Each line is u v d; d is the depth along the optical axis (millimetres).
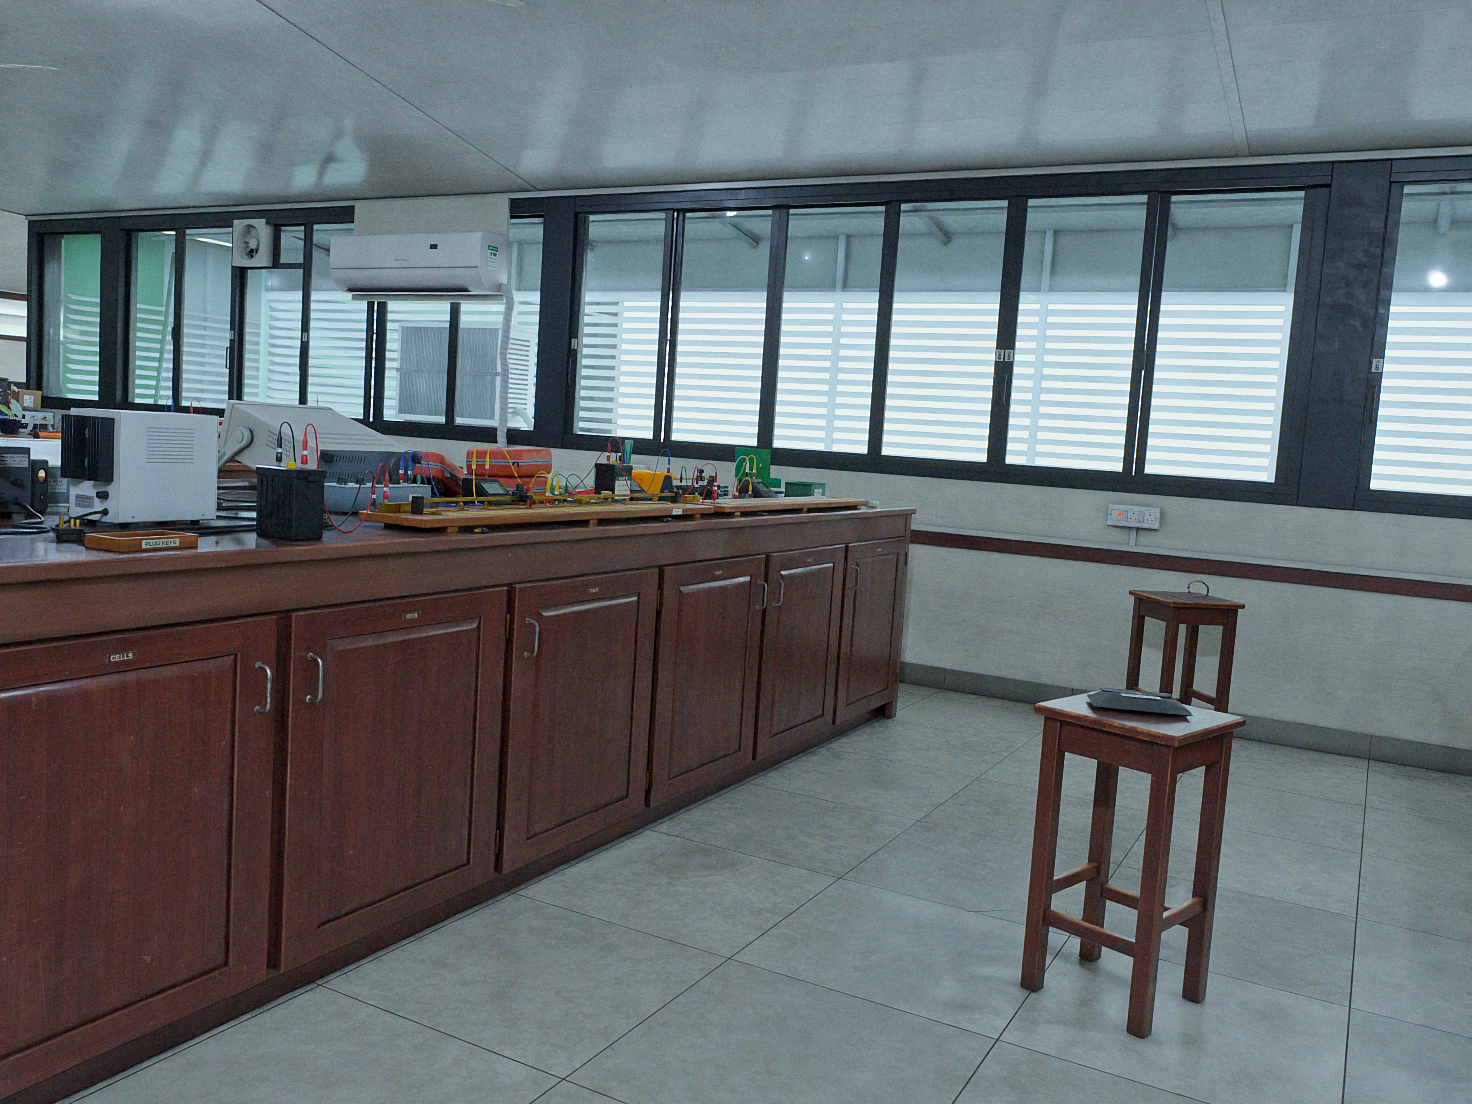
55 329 9143
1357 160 4767
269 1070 2062
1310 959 2821
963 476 5610
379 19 4972
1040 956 2548
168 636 1950
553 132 5848
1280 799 4176
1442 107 4342
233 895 2116
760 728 3904
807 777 4064
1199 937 2542
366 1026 2231
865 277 7018
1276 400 5963
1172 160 5083
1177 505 5167
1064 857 3425
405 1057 2132
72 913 1850
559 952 2596
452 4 4749
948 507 5658
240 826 2114
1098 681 5363
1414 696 4772
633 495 3376
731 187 6097
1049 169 5330
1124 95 4619
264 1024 2214
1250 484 5018
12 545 1912
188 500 2375
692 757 3523
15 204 8698
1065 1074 2223
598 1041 2232
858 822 3619
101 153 7252
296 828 2227
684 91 5183
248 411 3185
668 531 3272
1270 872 3412
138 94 6215
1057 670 5448
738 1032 2300
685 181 6206
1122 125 4860
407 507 2653
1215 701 4691
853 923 2857
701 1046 2238
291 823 2216
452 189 6893
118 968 1929
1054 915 2522
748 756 3848
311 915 2281
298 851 2237
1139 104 4670
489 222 6850
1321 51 4111
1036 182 5383
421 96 5674
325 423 3311
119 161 7348
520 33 4898
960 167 5504
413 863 2515
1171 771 2330
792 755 4305
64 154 7383
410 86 5582
